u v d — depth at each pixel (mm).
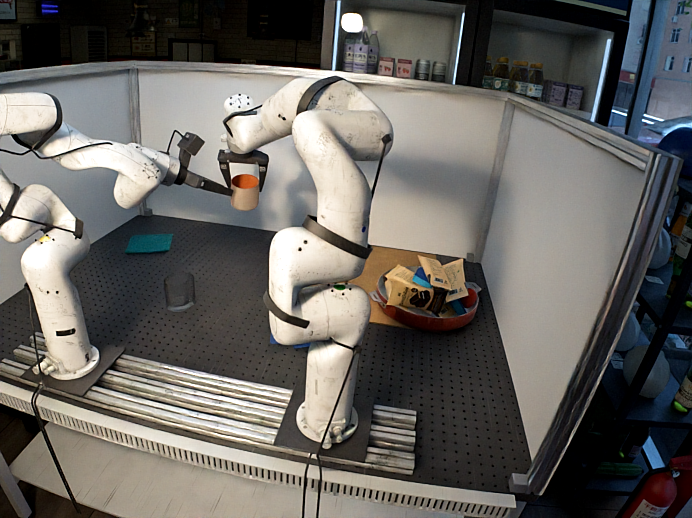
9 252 1185
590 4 1488
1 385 890
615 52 1540
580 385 662
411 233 1761
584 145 834
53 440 1340
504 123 1505
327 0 1637
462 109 1537
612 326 615
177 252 1590
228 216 1853
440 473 824
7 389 883
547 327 916
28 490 1362
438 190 1673
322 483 802
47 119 775
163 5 6231
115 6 6317
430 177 1657
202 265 1518
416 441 897
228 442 850
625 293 591
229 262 1557
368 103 745
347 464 830
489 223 1664
